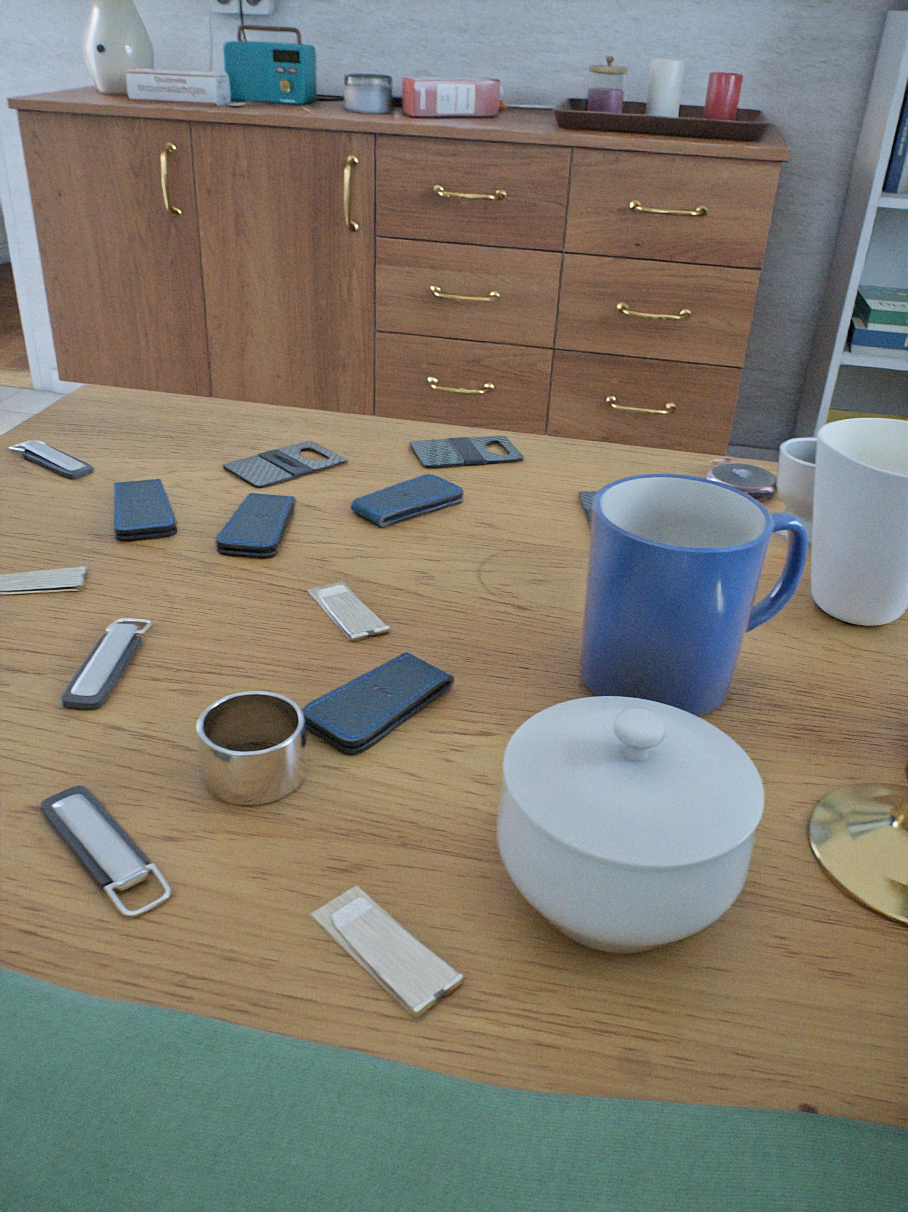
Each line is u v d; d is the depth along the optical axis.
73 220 2.261
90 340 2.400
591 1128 0.308
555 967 0.365
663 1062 0.334
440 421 2.320
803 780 0.459
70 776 0.442
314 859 0.406
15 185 2.698
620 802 0.342
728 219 1.985
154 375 2.411
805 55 2.188
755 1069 0.333
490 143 2.006
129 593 0.574
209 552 0.619
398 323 2.226
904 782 0.460
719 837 0.337
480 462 0.747
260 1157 0.299
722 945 0.377
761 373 2.543
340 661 0.525
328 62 2.391
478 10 2.274
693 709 0.486
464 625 0.559
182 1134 0.304
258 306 2.273
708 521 0.508
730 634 0.470
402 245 2.140
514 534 0.655
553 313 2.146
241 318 2.295
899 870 0.399
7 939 0.366
